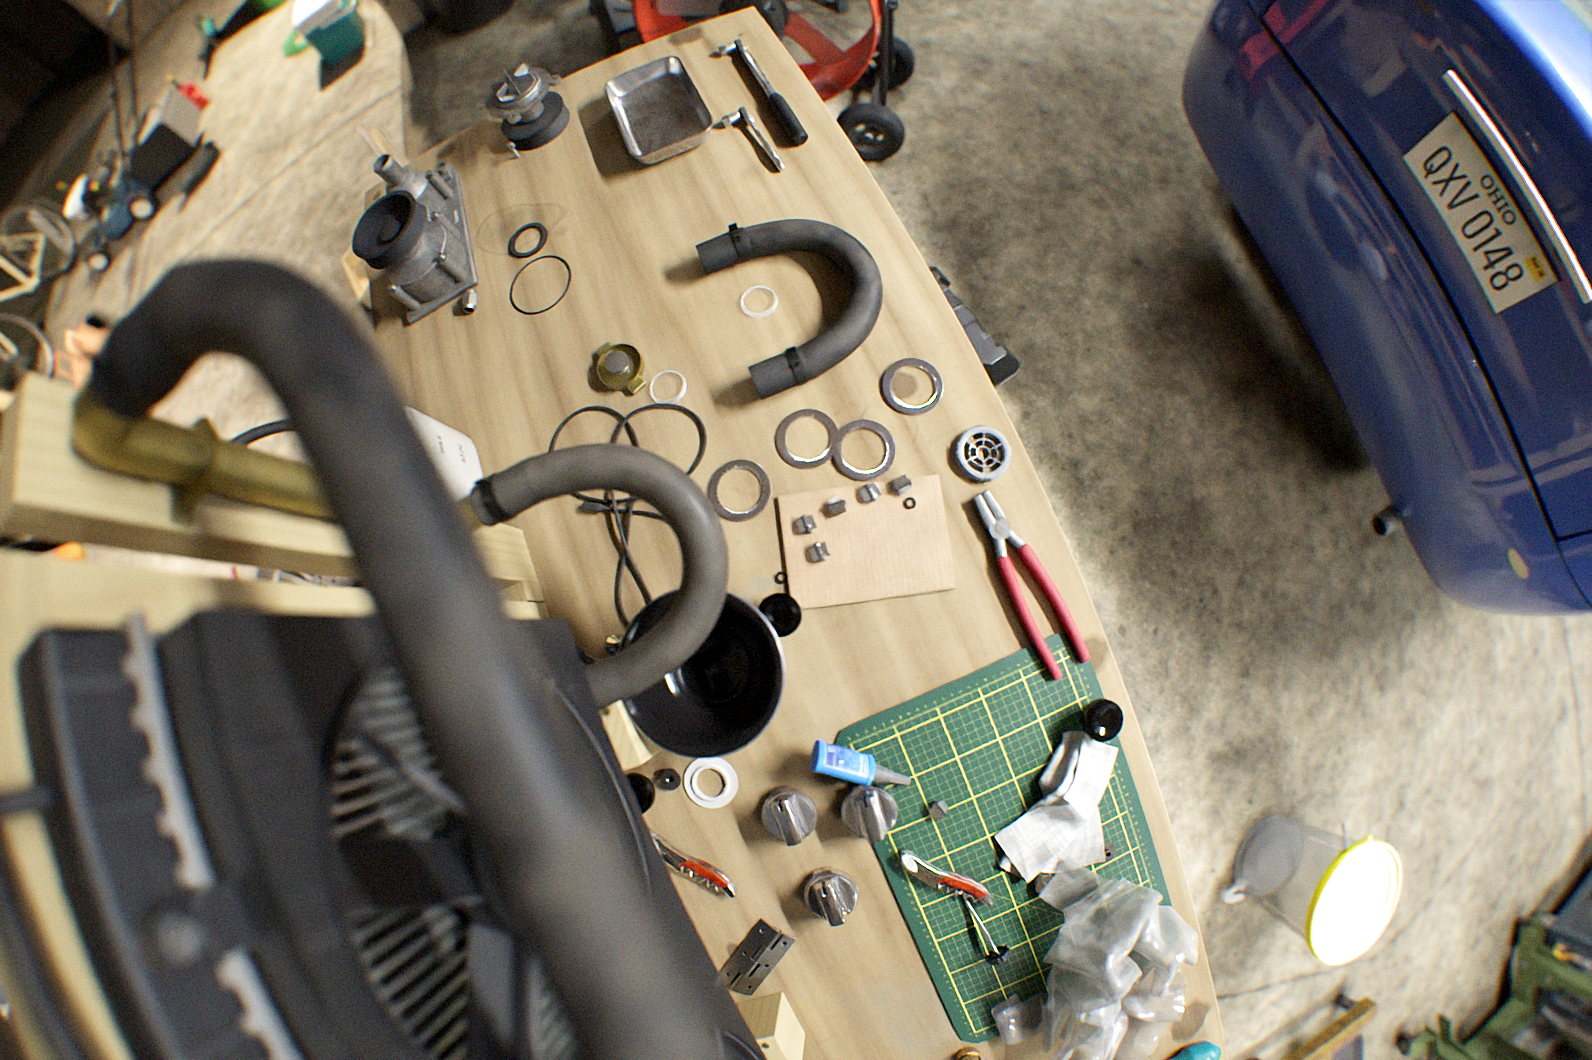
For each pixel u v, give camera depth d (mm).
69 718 102
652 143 706
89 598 151
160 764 133
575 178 720
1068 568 621
